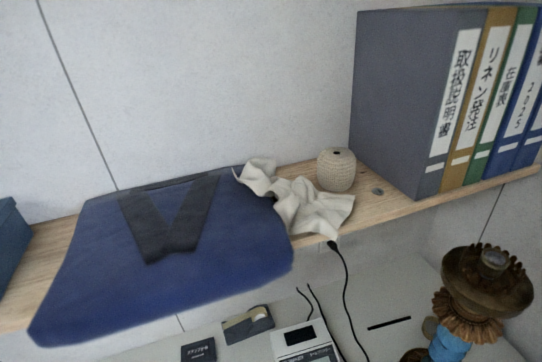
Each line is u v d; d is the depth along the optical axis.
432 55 0.391
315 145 0.655
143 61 0.460
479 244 0.476
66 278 0.351
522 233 0.688
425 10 0.385
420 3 0.563
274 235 0.394
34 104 0.439
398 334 0.777
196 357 0.748
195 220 0.423
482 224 0.792
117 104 0.479
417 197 0.494
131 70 0.461
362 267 0.971
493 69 0.404
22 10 0.377
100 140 0.499
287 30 0.509
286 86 0.562
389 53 0.469
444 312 0.509
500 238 0.748
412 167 0.483
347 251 0.897
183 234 0.398
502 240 0.744
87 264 0.367
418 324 0.797
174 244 0.382
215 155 0.586
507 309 0.403
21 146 0.461
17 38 0.391
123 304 0.313
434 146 0.444
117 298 0.318
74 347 0.728
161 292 0.323
